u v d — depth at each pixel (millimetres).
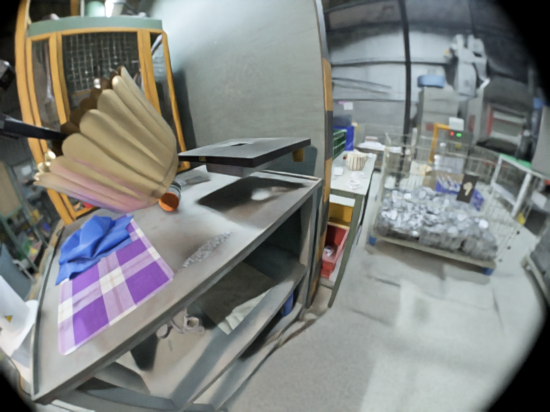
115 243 286
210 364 324
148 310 169
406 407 280
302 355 656
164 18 624
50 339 92
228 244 285
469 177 613
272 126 554
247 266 652
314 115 447
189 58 651
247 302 503
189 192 532
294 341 734
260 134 601
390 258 1112
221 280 596
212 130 765
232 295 532
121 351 116
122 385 252
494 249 584
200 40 561
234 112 632
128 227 359
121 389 136
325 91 393
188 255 265
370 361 542
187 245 290
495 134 1376
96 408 76
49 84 286
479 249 670
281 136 550
